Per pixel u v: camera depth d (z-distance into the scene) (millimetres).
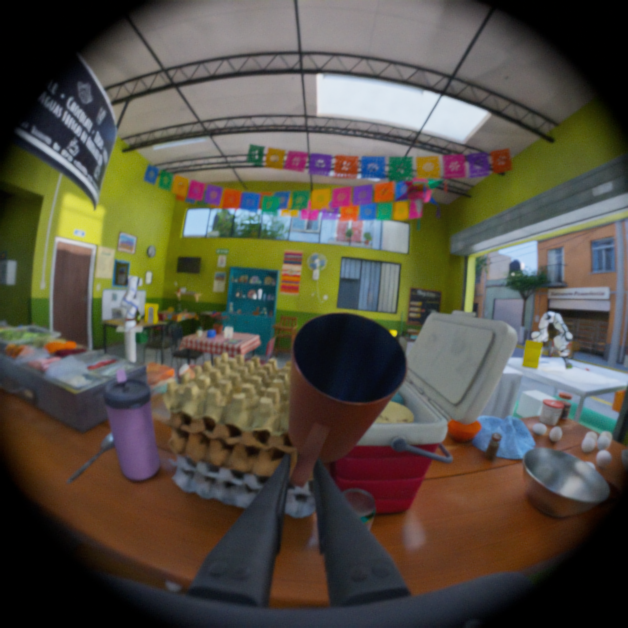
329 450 167
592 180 1239
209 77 1788
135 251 4065
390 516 339
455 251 4259
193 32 1283
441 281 5256
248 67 1869
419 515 334
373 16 1181
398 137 3075
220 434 331
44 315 2073
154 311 3111
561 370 1758
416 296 5250
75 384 428
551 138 1794
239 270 5243
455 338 444
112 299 3523
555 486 310
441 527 295
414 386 519
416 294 5248
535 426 579
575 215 1581
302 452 126
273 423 341
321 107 2717
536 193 2329
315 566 231
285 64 1856
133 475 315
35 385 376
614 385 1144
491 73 1447
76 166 1156
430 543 263
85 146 1178
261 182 5156
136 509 255
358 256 5239
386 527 312
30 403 380
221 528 277
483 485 391
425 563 225
